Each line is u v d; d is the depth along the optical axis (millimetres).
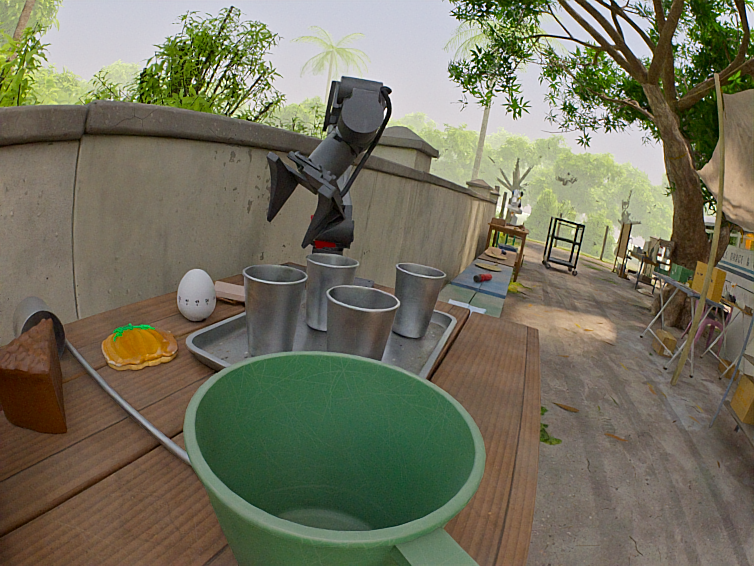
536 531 979
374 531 89
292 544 89
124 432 235
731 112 1558
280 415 189
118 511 160
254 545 97
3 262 291
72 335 342
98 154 415
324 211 508
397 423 190
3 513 88
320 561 92
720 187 1757
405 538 89
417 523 93
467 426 149
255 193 815
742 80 3786
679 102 3705
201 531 174
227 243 775
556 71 9481
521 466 289
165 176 564
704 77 4785
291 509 208
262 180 824
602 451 1435
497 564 182
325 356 192
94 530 134
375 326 345
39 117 272
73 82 10506
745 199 2276
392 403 191
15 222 300
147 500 181
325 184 477
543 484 1228
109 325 395
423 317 525
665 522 879
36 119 268
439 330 587
